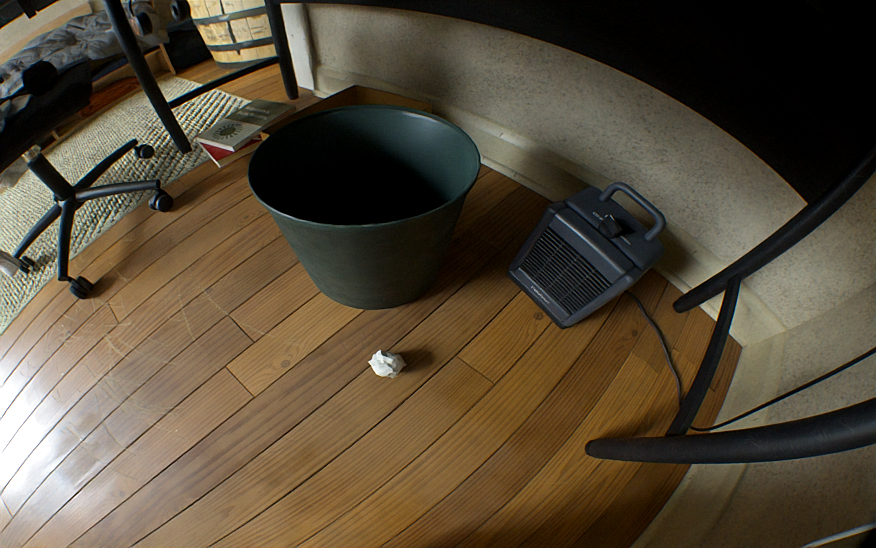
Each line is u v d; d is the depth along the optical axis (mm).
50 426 443
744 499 235
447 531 397
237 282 607
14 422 430
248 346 547
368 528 402
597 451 407
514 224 667
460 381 516
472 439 471
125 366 522
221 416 487
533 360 529
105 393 493
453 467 450
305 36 744
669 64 253
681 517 319
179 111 976
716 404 460
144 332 556
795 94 128
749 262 357
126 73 1098
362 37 658
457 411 493
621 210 404
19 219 762
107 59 941
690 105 280
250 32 926
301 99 938
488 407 494
